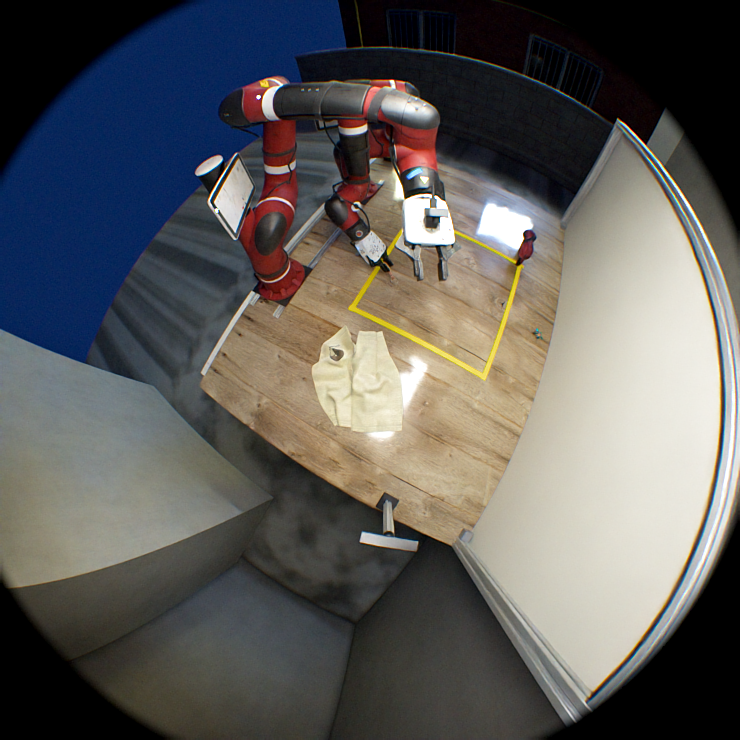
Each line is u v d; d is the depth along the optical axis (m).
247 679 0.509
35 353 0.615
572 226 0.859
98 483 0.555
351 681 0.672
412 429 0.845
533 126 1.583
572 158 1.603
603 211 0.531
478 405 0.836
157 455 1.068
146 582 0.496
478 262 0.964
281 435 0.889
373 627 1.088
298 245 1.080
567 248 0.892
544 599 0.255
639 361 0.307
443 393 0.860
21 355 0.477
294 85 0.251
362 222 0.817
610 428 0.350
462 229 1.013
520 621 0.238
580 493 0.356
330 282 1.009
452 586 0.807
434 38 1.349
